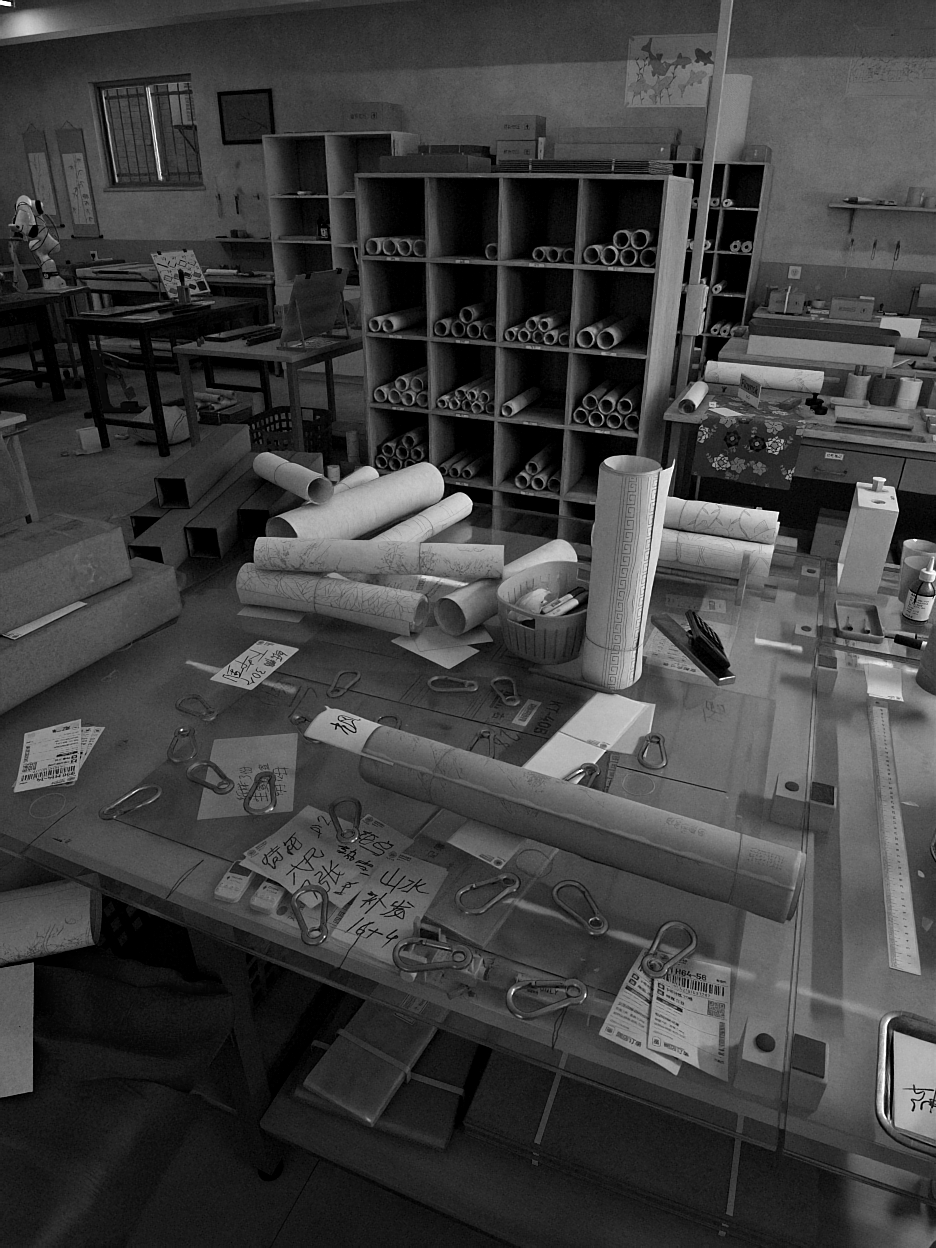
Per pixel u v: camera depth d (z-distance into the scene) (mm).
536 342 3001
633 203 3085
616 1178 1109
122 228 7532
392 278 3307
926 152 4987
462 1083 1254
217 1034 989
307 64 6199
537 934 884
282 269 6707
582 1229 1099
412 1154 1189
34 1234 775
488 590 1368
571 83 5581
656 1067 749
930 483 2681
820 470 2768
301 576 1399
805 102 5114
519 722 1232
